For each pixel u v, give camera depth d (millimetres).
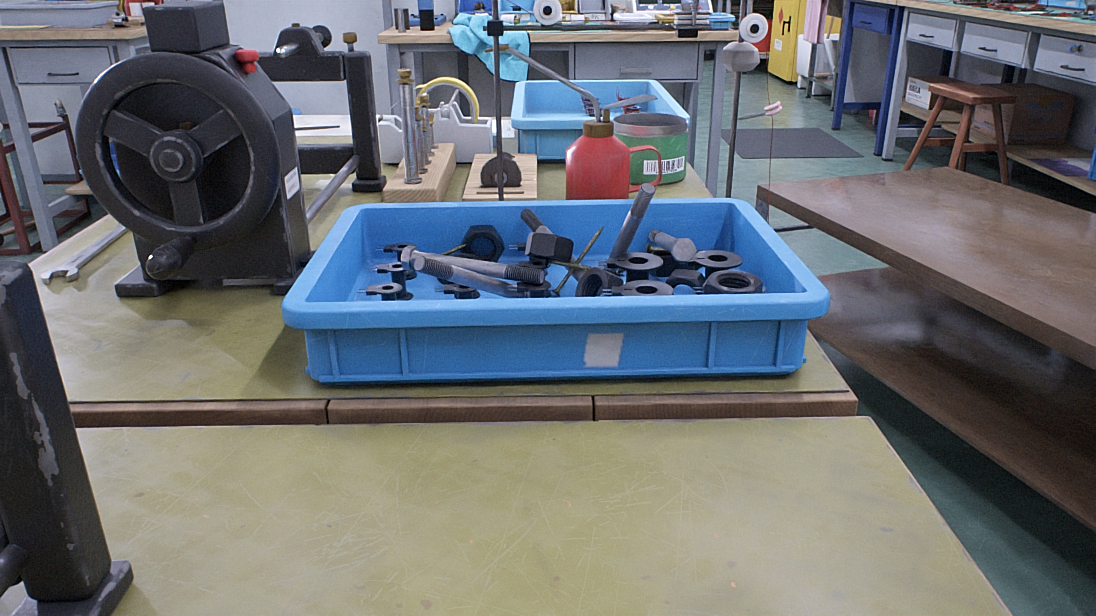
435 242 763
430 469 483
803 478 472
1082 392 1706
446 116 1157
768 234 671
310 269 604
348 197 1018
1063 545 1515
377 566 407
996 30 3187
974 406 1658
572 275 692
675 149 1047
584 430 521
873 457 491
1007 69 4180
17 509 346
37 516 348
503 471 481
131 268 794
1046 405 1659
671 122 1108
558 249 667
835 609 379
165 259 615
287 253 723
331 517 443
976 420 1609
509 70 2699
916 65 4934
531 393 565
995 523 1575
